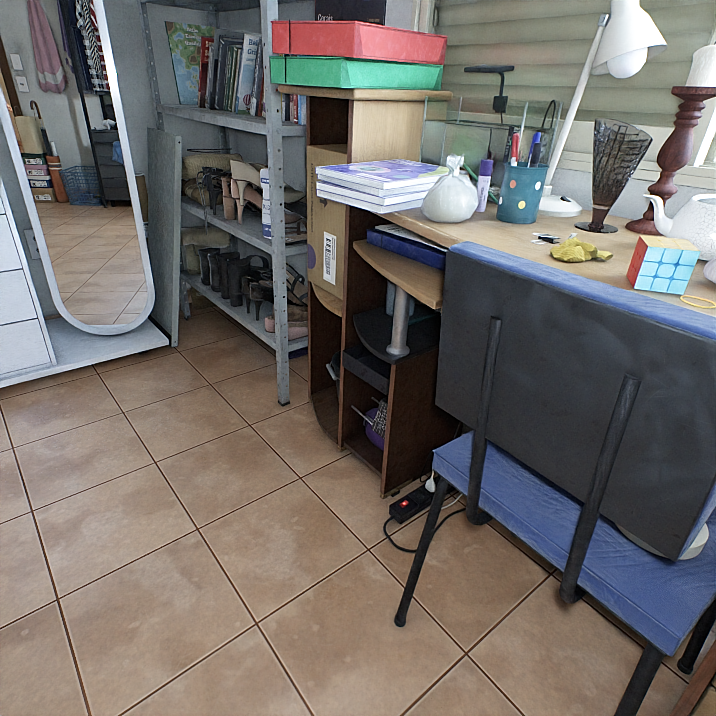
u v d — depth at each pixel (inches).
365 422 63.08
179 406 70.39
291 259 84.38
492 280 24.02
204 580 46.42
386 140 47.28
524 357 24.07
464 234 33.81
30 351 70.37
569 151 43.10
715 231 28.72
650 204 35.57
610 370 20.69
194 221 96.65
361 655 41.00
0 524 51.45
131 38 79.19
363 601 45.14
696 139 36.05
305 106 55.34
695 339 17.71
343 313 53.40
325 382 71.79
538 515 30.65
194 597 44.92
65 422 66.32
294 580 46.72
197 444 63.29
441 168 44.35
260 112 64.51
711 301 24.01
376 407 63.26
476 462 29.47
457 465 34.32
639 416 20.38
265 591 45.64
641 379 19.77
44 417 67.12
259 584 46.24
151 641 41.45
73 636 41.69
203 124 90.68
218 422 67.47
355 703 37.95
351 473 59.66
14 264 65.09
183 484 57.05
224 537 50.74
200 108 73.30
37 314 69.11
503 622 44.04
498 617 44.42
